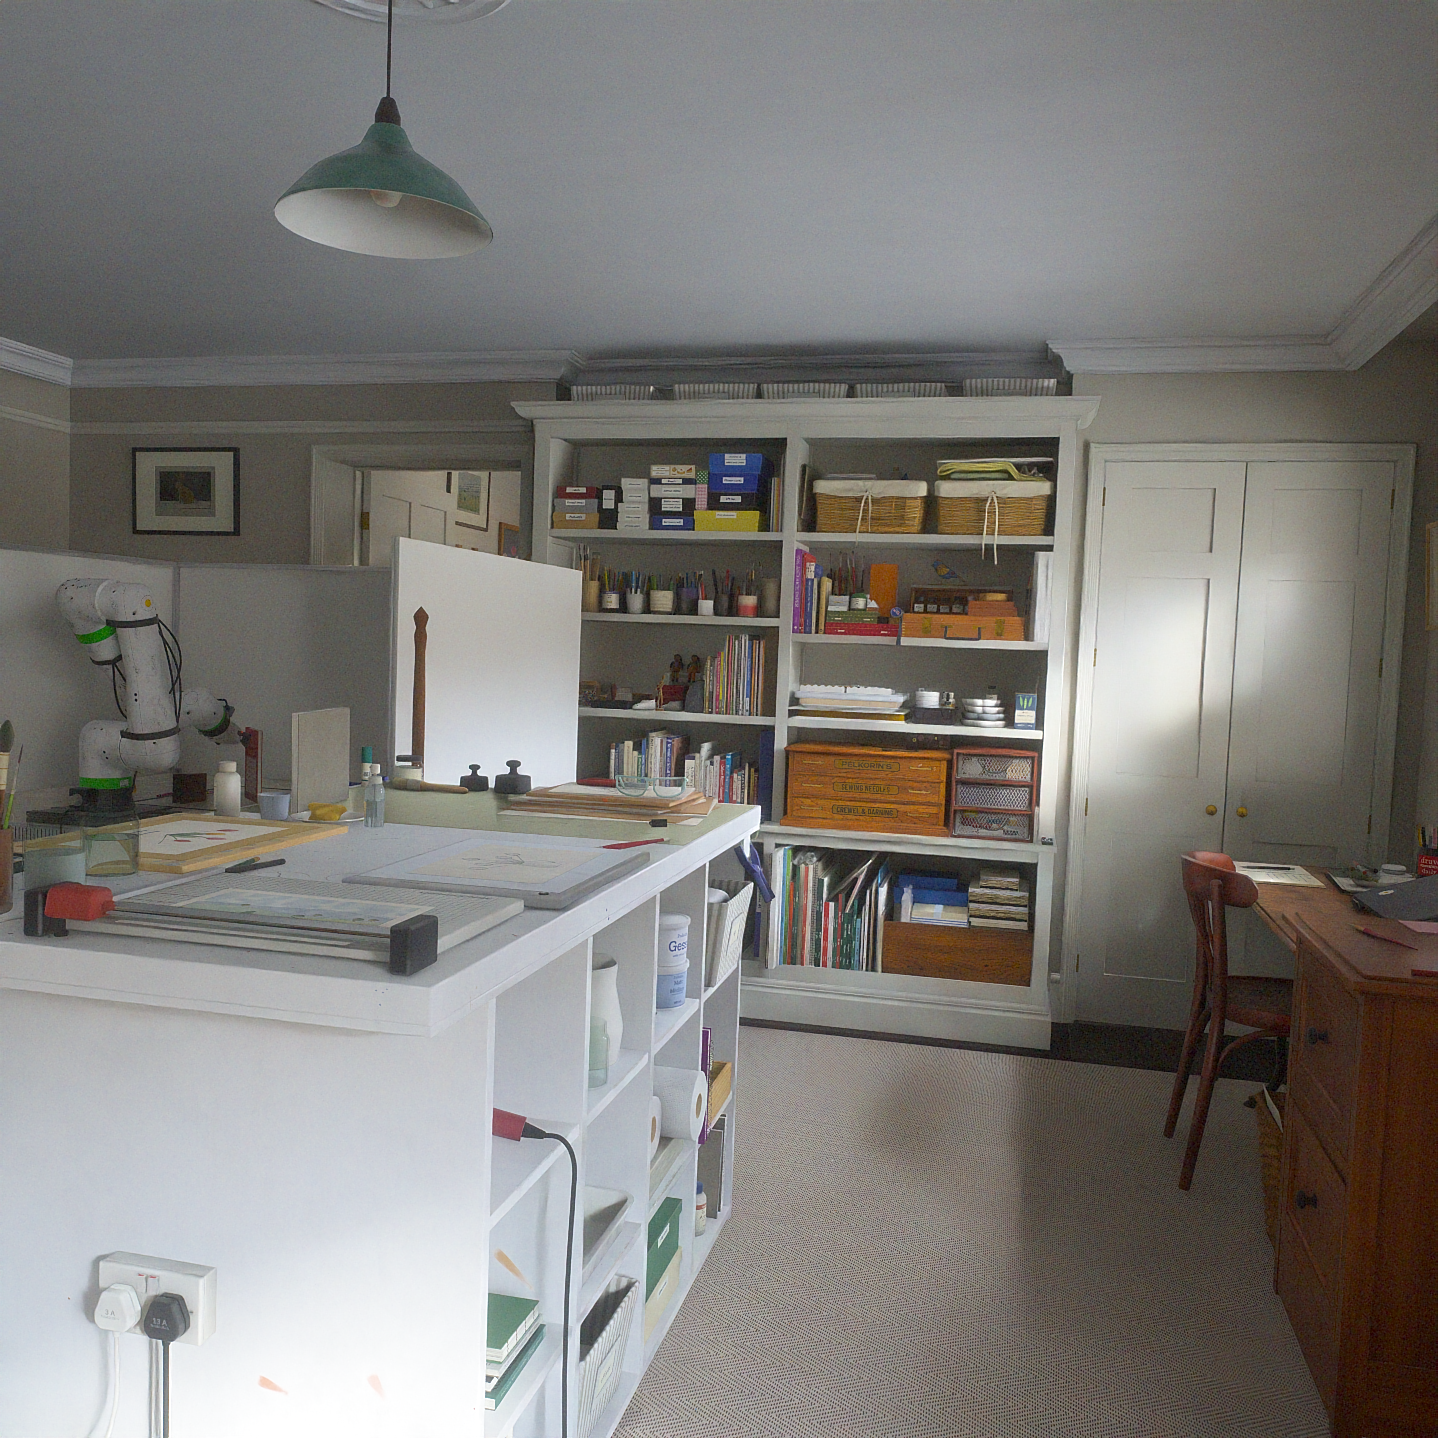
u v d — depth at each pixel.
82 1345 1.646
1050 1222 2.938
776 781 4.547
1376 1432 2.131
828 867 4.673
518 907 1.682
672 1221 2.445
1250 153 2.734
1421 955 2.248
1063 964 4.564
